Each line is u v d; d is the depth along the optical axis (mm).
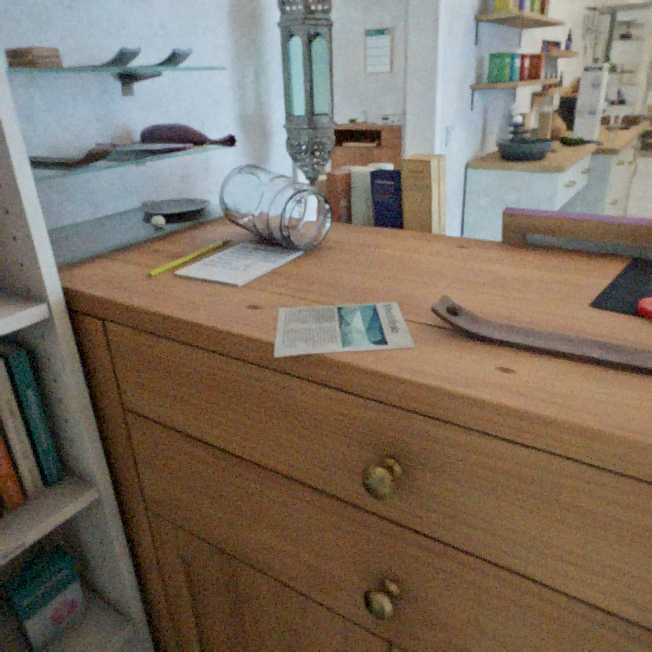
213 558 723
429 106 2077
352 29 6086
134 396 681
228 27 1144
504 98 2773
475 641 506
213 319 561
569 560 417
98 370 707
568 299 572
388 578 541
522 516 426
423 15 1969
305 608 645
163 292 641
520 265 677
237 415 579
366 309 567
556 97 3708
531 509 419
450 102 2203
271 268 701
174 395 631
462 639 515
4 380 684
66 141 898
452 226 2496
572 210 2982
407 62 2064
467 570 479
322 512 561
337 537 562
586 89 2858
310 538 588
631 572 392
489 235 2527
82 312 685
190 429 639
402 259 719
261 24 1224
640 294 573
